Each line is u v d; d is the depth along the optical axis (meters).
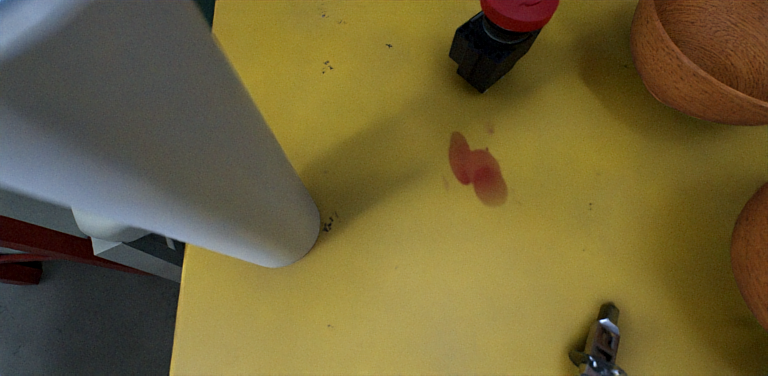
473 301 0.171
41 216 0.901
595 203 0.193
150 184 0.060
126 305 0.824
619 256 0.182
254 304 0.168
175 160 0.059
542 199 0.193
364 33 0.236
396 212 0.188
